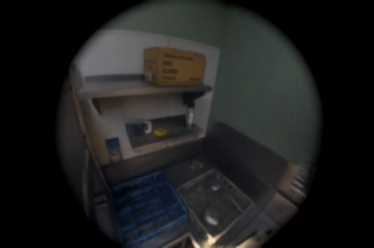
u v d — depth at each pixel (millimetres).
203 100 1256
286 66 676
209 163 1481
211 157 1462
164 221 859
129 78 777
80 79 623
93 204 516
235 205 1024
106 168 952
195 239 753
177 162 1435
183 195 1077
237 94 1038
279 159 834
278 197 840
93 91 475
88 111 728
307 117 638
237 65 974
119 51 678
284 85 717
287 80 694
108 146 826
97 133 823
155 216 858
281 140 802
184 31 832
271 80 780
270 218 906
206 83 1176
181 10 742
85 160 501
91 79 652
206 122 1443
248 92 948
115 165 989
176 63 646
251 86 916
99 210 891
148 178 1134
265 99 846
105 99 760
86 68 617
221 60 1098
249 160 1062
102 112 784
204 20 865
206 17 860
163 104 1022
